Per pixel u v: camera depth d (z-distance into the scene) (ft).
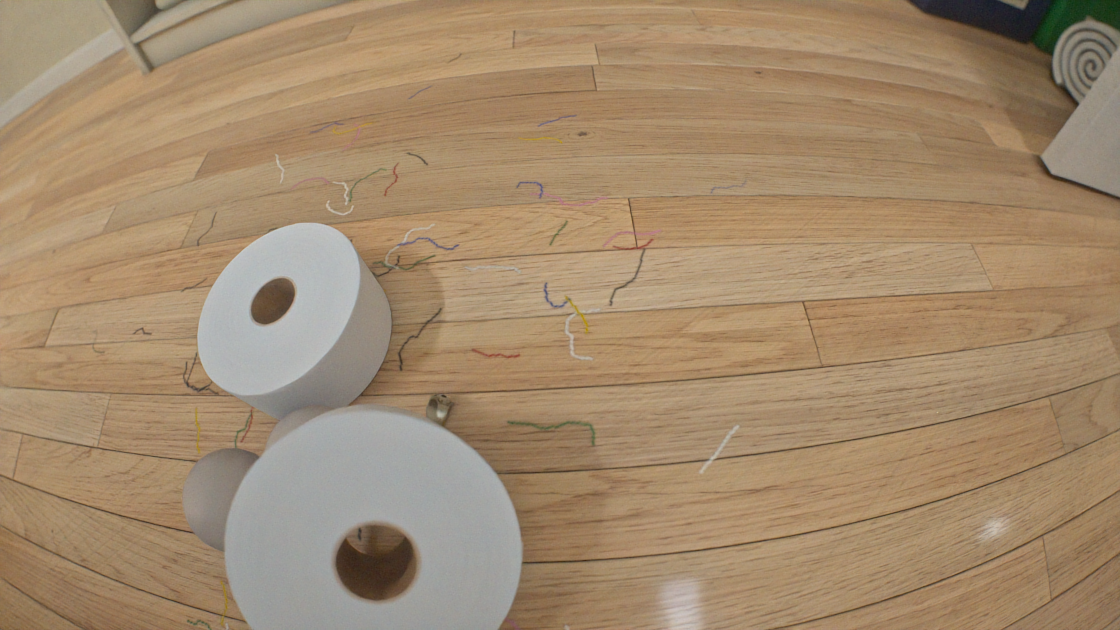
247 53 2.083
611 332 1.086
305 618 0.533
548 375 1.041
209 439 0.989
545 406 1.006
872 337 1.035
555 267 1.186
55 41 2.481
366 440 0.615
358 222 1.310
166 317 1.192
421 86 1.656
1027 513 0.755
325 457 0.587
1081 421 0.837
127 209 1.499
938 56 1.794
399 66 1.758
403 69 1.741
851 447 0.907
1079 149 1.132
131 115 1.977
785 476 0.893
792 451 0.918
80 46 2.667
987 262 1.130
